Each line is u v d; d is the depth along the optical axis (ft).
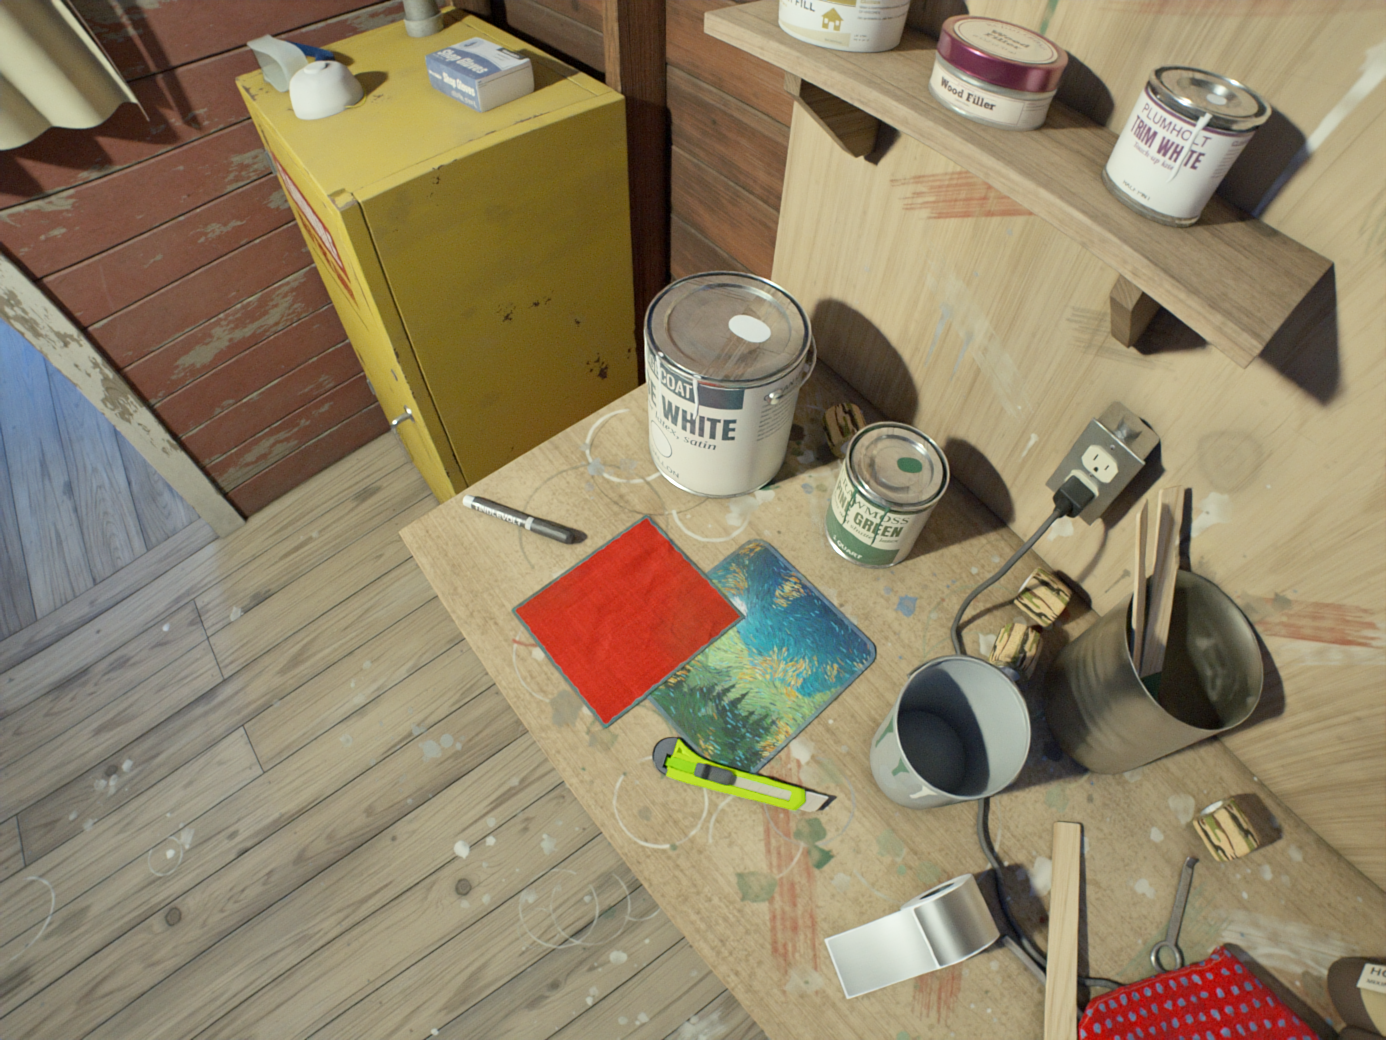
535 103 3.017
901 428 2.342
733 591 2.433
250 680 5.136
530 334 3.839
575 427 2.800
